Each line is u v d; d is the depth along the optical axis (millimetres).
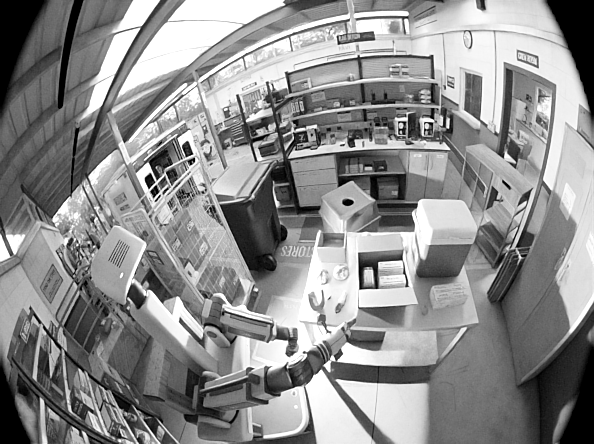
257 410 1296
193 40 2924
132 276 403
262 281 2610
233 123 7756
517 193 983
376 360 1363
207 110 4806
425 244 901
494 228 1596
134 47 1351
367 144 2495
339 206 1847
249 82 6793
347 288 1168
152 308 501
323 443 1191
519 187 976
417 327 854
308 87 2575
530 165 2196
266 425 1200
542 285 548
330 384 1533
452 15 1587
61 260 1550
